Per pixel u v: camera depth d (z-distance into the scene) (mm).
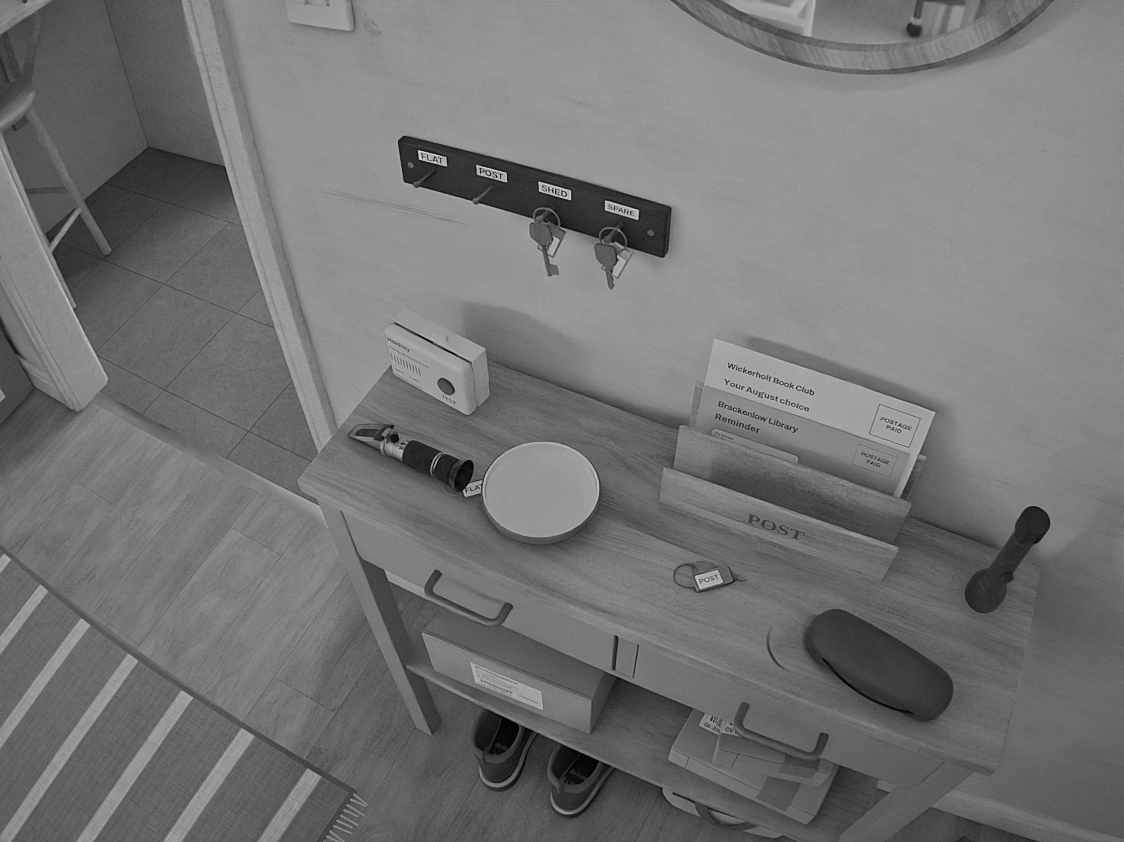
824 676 808
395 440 960
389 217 1006
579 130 796
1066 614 934
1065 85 543
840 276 774
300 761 1528
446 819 1464
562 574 890
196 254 2482
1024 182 617
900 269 736
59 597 1738
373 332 1190
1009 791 1303
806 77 651
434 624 1231
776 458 873
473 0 739
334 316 1207
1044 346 711
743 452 884
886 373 827
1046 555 885
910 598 858
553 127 807
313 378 1328
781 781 1139
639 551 906
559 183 835
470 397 1003
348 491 958
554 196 850
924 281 732
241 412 2082
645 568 893
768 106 687
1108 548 830
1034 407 762
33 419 2078
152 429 2049
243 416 2074
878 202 700
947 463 868
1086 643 951
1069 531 843
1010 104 578
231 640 1691
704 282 859
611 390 1043
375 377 1270
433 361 985
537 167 851
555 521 924
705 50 676
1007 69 560
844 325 812
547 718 1274
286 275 1177
